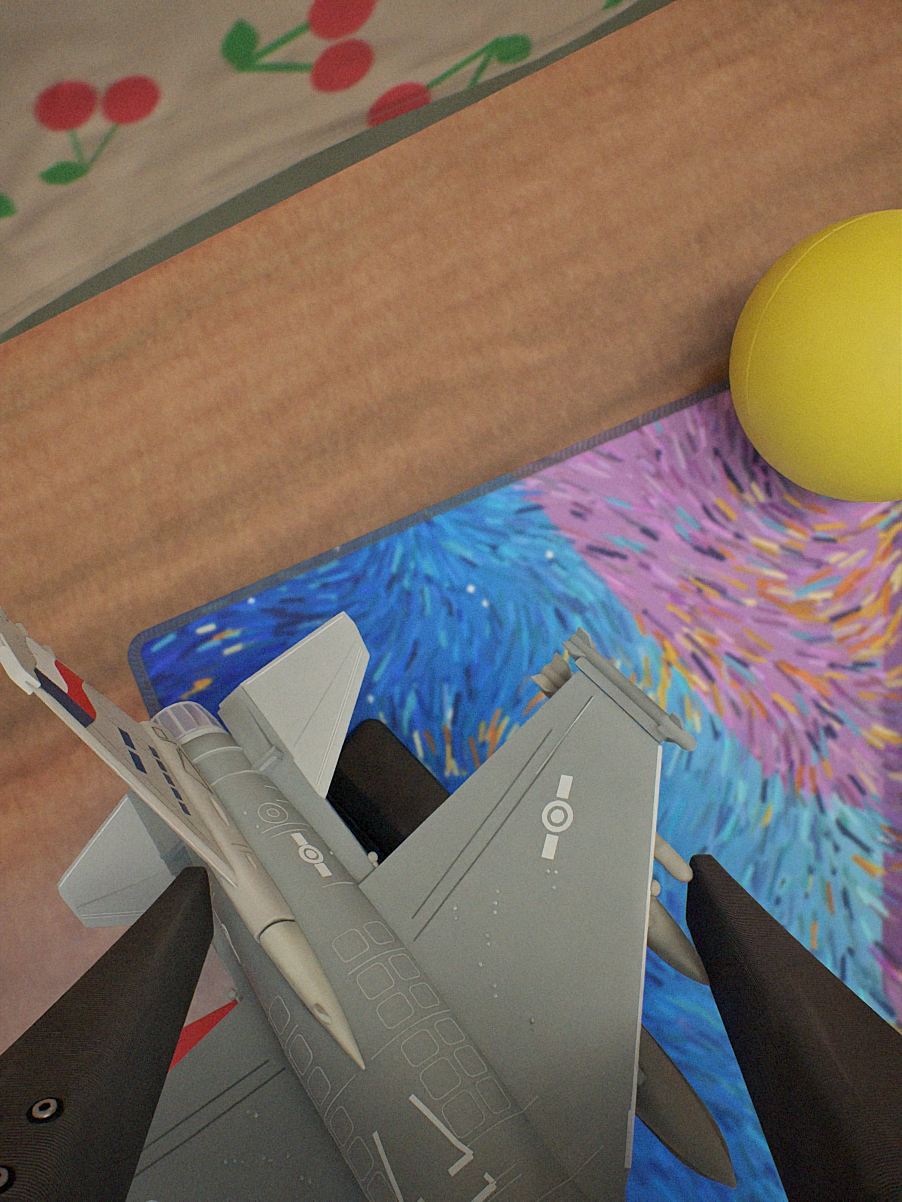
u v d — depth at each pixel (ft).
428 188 0.872
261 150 0.837
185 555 0.839
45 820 0.816
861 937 0.774
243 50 0.719
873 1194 0.291
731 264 0.856
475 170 0.873
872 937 0.774
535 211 0.867
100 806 0.816
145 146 0.759
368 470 0.843
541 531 0.820
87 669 0.830
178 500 0.845
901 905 0.776
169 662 0.816
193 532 0.841
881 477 0.670
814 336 0.642
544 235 0.864
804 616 0.805
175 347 0.862
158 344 0.862
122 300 0.868
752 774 0.792
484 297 0.859
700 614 0.808
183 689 0.813
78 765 0.820
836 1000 0.376
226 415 0.853
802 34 0.879
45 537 0.845
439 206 0.870
